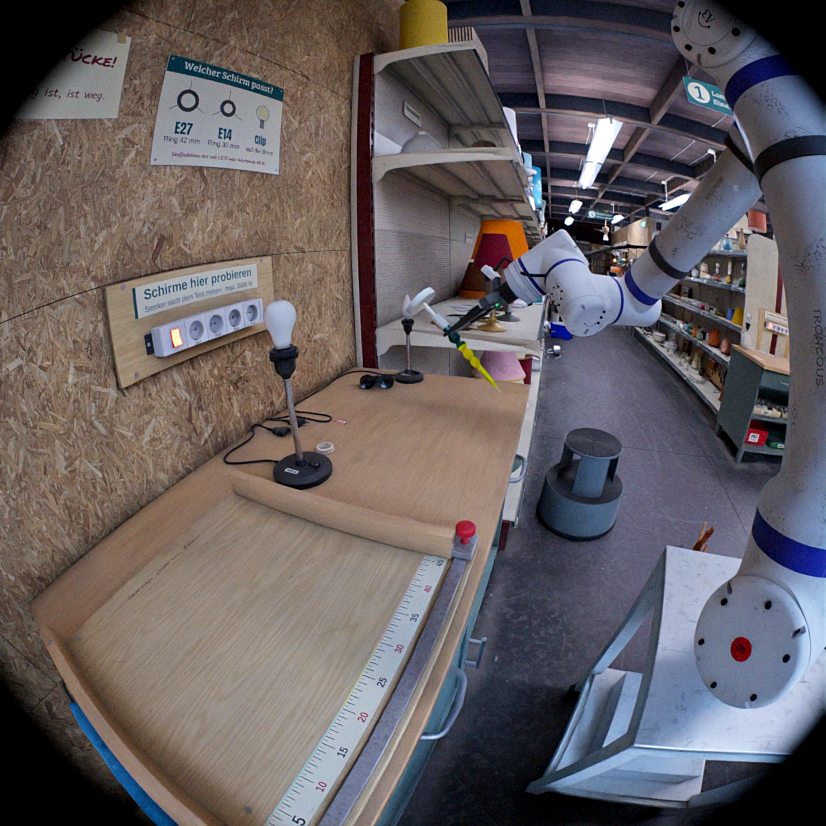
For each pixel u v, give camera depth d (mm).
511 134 1727
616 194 6330
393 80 1034
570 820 387
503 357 2367
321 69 759
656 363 4329
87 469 432
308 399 1067
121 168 364
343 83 889
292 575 445
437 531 476
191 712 218
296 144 807
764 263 1757
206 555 458
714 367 3127
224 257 702
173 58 315
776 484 204
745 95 117
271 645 334
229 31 389
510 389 1121
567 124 3128
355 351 1374
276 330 570
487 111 1462
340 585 436
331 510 522
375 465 736
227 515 552
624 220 9055
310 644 344
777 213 154
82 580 343
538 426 2661
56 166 229
